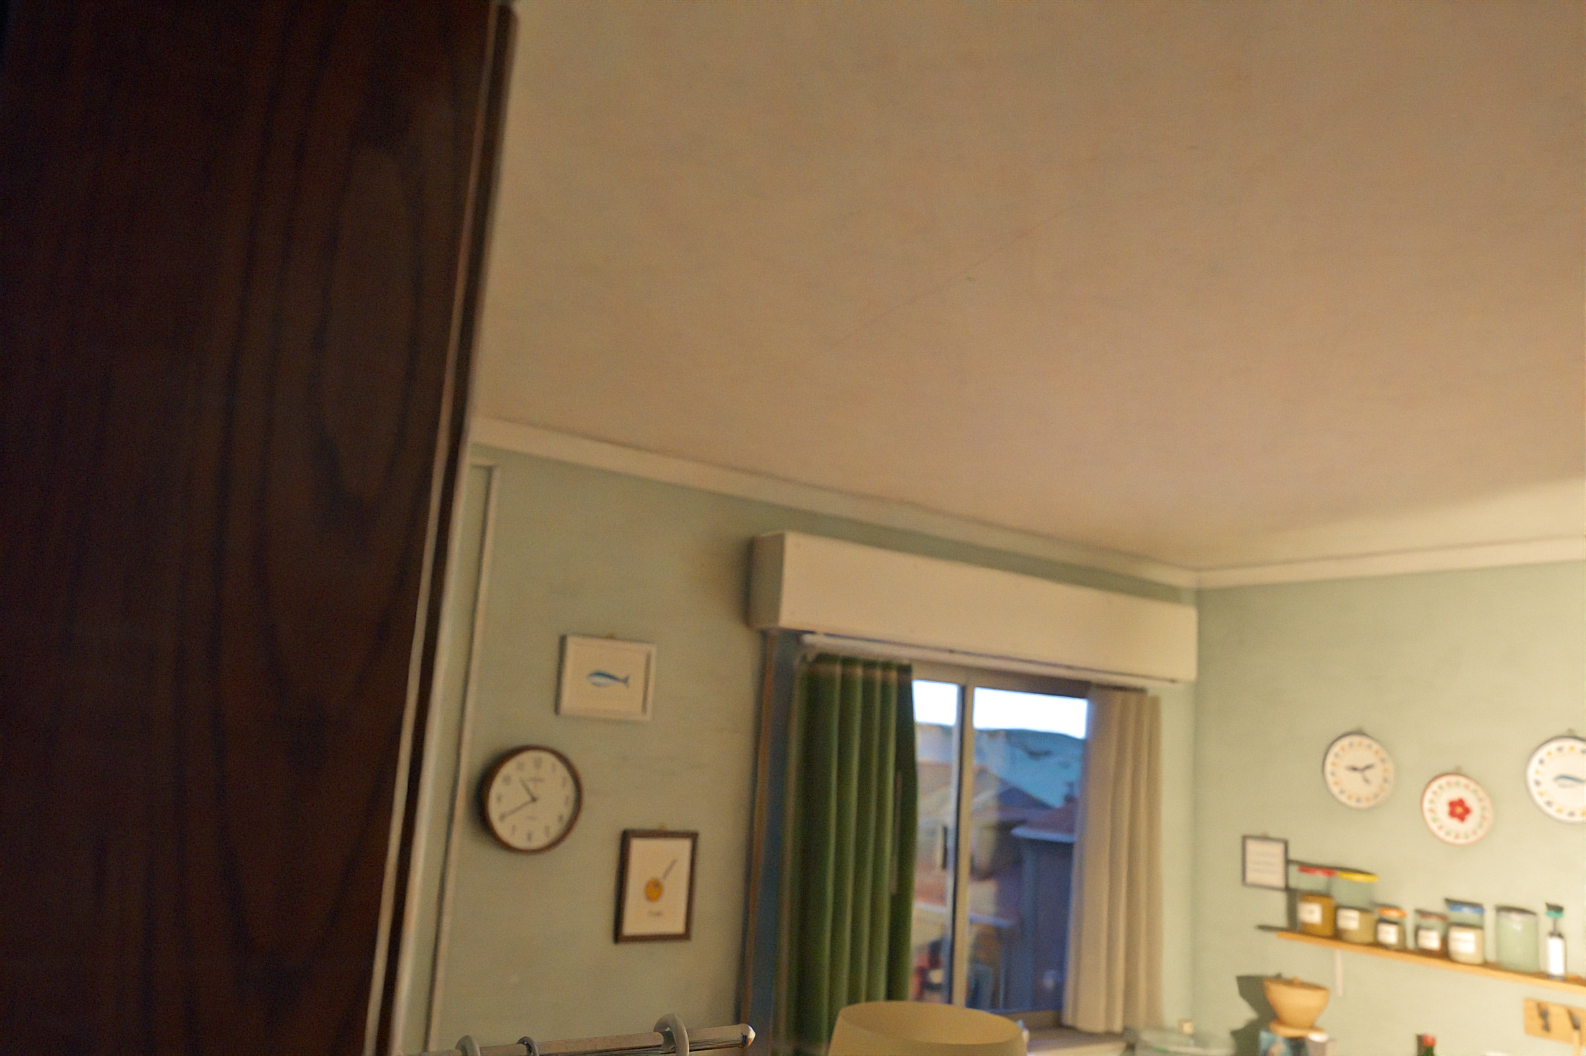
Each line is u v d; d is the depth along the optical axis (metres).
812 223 1.776
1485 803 3.635
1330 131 1.428
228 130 0.336
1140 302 1.991
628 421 2.971
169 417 0.320
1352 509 3.387
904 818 3.484
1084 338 2.176
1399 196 1.574
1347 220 1.651
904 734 3.508
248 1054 0.316
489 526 3.015
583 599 3.152
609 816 3.132
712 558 3.391
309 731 0.333
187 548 0.320
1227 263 1.816
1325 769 4.057
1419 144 1.443
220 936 0.315
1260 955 4.169
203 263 0.329
